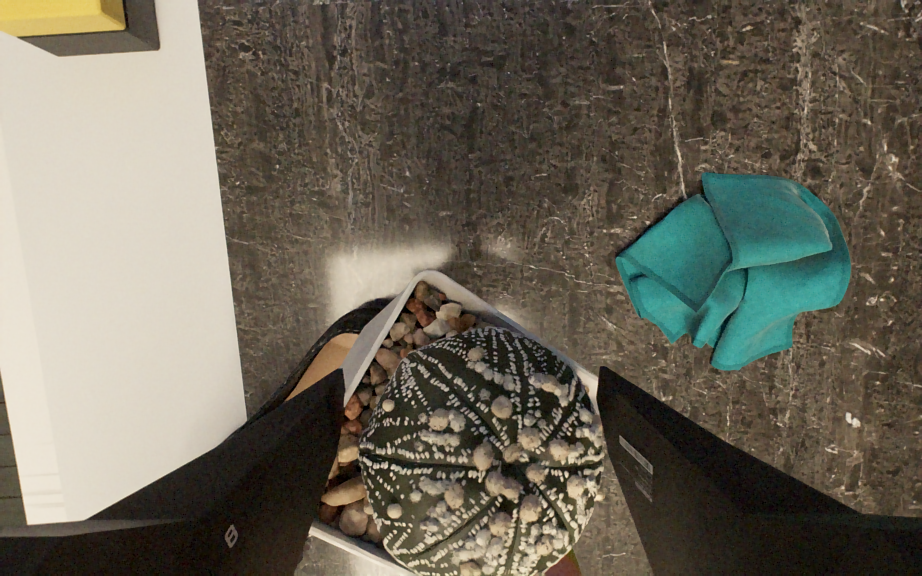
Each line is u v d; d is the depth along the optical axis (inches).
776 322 12.77
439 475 4.05
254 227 13.02
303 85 12.61
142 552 2.32
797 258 11.38
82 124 12.76
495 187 12.94
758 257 11.10
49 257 13.15
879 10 12.49
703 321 12.07
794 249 11.19
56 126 12.76
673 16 12.48
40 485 14.01
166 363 13.50
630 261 12.85
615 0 12.42
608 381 4.55
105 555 2.12
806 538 2.30
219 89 12.61
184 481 3.05
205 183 12.95
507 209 13.01
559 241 13.12
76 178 12.91
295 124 12.72
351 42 12.50
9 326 13.47
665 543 3.63
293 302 13.26
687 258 12.45
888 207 13.07
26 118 12.73
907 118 12.81
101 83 12.64
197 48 12.56
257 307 13.27
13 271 13.30
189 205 13.01
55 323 13.35
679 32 12.52
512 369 4.49
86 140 12.80
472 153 12.84
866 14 12.50
